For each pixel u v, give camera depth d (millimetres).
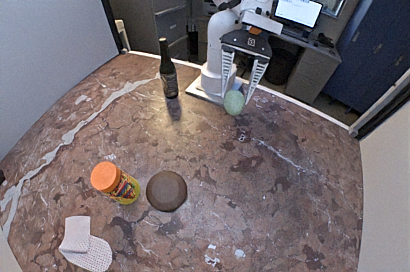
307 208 360
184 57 1648
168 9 1052
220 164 438
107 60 781
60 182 396
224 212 367
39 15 361
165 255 311
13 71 373
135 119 529
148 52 1332
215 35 398
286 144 473
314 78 1508
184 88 616
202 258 308
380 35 878
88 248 302
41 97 529
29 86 458
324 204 362
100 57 730
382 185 300
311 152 455
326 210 352
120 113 547
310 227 332
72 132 503
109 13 607
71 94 631
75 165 430
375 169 350
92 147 467
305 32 1363
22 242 280
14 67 371
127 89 623
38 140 484
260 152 458
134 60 764
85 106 577
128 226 344
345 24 1250
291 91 1818
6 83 365
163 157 450
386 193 276
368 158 399
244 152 458
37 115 540
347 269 256
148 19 1026
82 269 273
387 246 206
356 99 1512
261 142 477
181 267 297
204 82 551
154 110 551
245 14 248
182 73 676
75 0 447
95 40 649
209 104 565
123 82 654
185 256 311
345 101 1635
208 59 490
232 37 321
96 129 508
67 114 556
